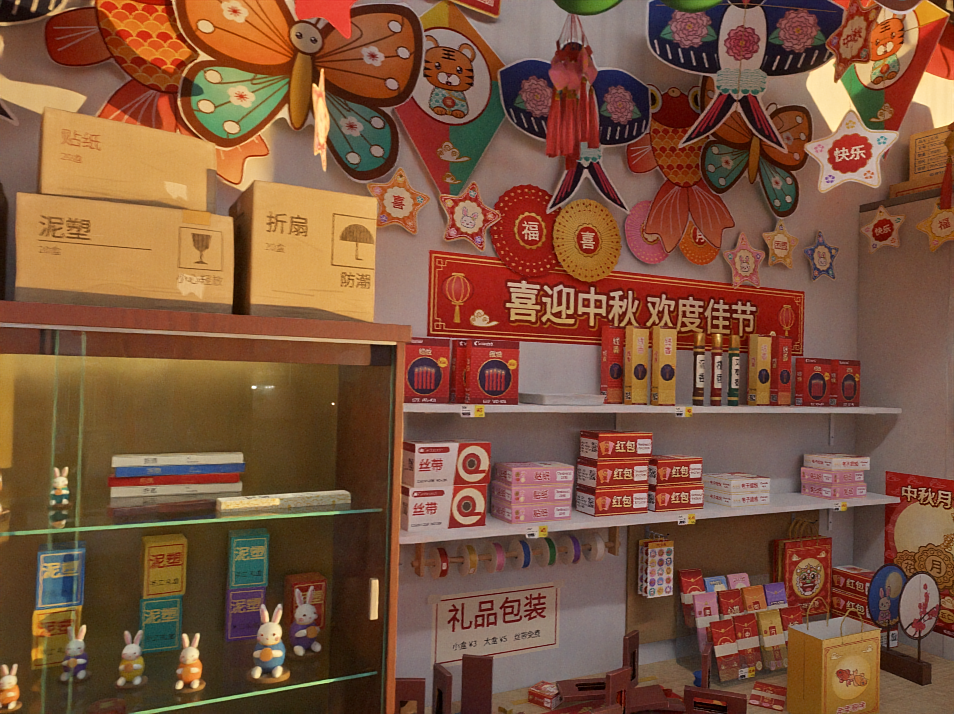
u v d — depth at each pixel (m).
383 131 1.878
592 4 1.594
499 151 2.075
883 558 2.654
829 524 2.693
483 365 1.862
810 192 2.661
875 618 2.302
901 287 2.624
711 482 2.332
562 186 2.119
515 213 2.080
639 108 2.257
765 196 2.497
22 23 1.526
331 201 1.497
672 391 2.136
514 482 1.924
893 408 2.558
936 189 2.522
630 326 2.153
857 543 2.748
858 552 2.743
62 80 1.586
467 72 2.006
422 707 1.757
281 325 1.342
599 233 2.200
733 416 2.488
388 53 1.889
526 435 2.115
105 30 1.604
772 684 2.182
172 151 1.396
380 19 1.880
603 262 2.205
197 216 1.362
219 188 1.731
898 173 2.889
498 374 1.879
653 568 2.223
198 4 1.679
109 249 1.306
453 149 1.985
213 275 1.373
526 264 2.096
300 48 1.785
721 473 2.396
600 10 1.619
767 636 2.283
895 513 2.614
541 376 2.138
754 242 2.533
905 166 2.909
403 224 1.921
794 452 2.623
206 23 1.686
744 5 2.103
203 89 1.680
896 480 2.614
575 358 2.193
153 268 1.333
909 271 2.599
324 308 1.490
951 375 2.458
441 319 1.988
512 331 2.089
